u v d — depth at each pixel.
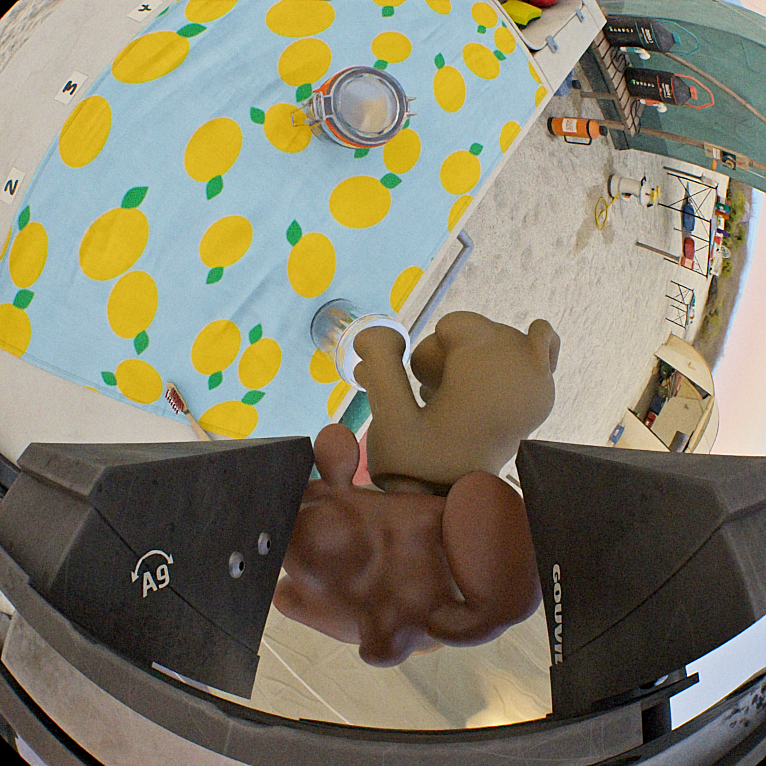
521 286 1.901
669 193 3.028
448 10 0.253
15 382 0.190
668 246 3.609
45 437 0.229
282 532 0.091
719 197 2.289
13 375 0.186
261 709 0.709
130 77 0.146
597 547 0.053
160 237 0.243
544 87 0.389
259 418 0.387
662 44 0.608
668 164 2.745
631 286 3.075
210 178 0.245
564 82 1.044
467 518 0.101
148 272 0.250
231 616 0.057
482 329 0.144
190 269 0.274
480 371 0.135
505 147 0.409
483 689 0.610
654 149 1.640
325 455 0.126
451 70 0.307
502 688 0.625
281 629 0.820
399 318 0.444
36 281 0.178
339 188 0.320
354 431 0.493
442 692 0.572
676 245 3.916
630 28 0.653
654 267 3.431
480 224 1.519
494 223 1.566
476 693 0.593
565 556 0.067
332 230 0.339
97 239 0.206
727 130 0.922
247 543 0.070
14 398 0.192
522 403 0.129
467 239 0.465
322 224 0.330
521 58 0.341
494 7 0.272
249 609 0.065
